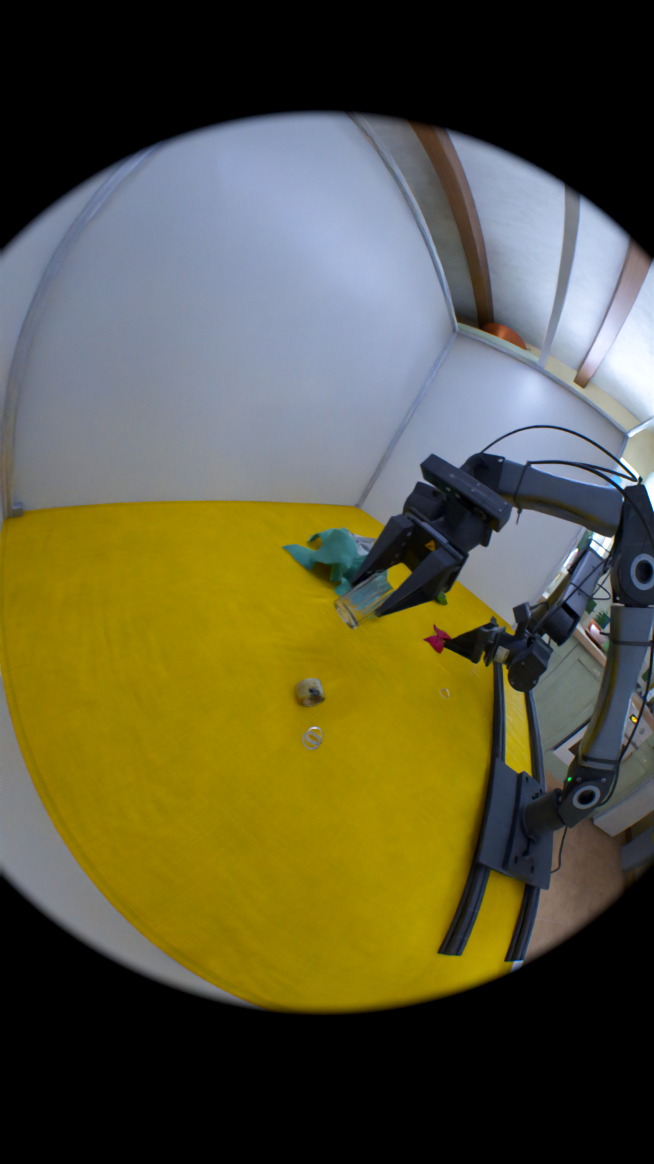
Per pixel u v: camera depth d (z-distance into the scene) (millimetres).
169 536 429
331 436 827
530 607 429
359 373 705
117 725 164
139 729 175
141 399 337
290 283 352
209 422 481
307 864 133
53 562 241
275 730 248
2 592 158
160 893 62
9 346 79
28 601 181
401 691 386
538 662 323
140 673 220
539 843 140
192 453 499
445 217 471
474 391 933
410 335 725
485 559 1051
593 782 120
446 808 220
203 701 236
